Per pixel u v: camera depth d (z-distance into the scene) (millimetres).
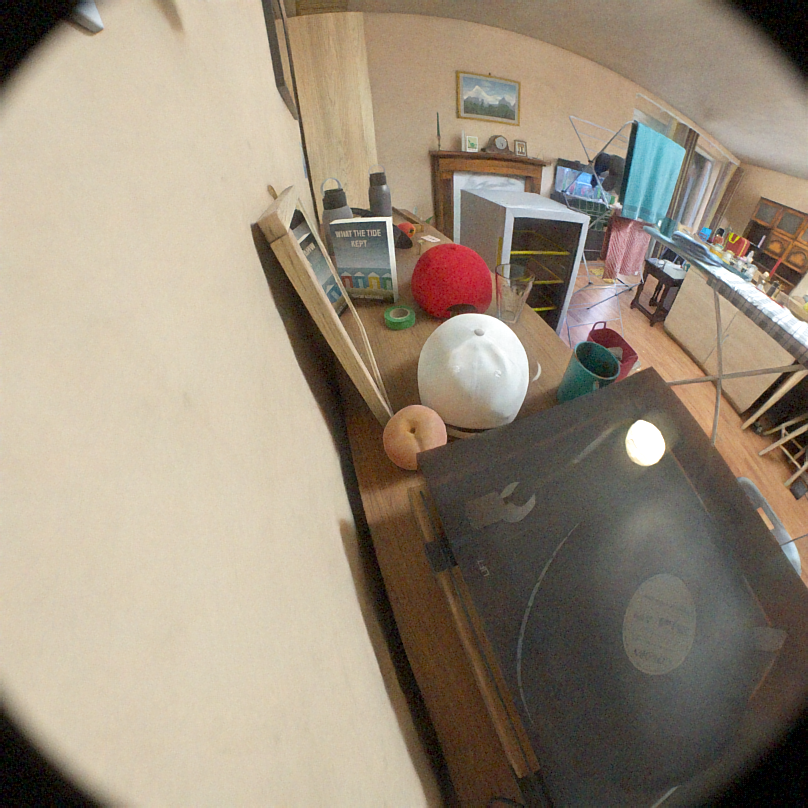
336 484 310
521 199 1035
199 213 86
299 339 307
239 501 91
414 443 323
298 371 267
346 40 555
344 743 59
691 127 1337
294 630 85
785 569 372
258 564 86
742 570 484
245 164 149
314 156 988
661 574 162
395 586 276
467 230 1275
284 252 190
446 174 1848
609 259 1124
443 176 1859
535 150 1815
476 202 1081
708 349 1290
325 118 847
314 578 137
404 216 1095
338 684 90
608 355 369
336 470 339
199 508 65
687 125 1276
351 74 695
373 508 342
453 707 172
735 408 1143
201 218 89
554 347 515
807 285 1438
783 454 832
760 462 859
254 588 75
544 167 1964
